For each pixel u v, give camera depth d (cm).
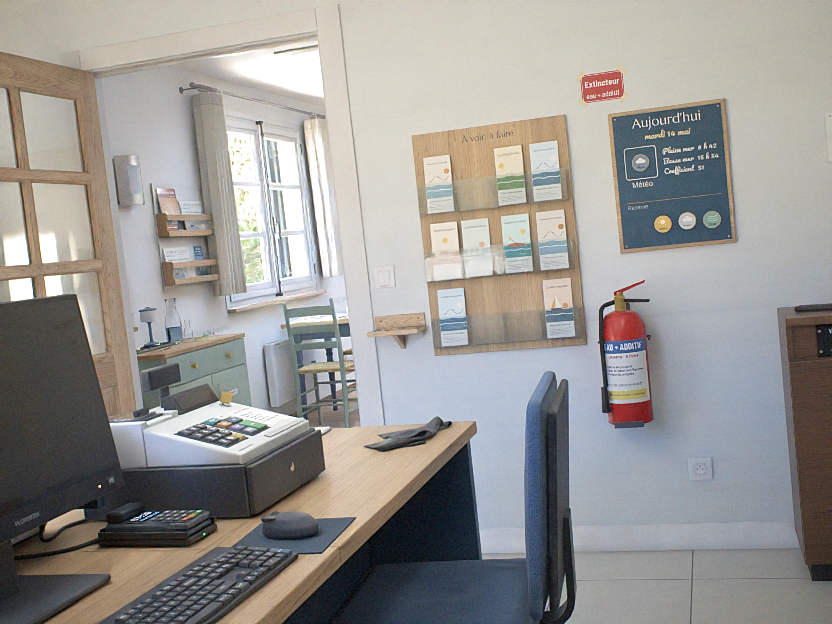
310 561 152.9
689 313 362.3
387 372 395.5
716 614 308.5
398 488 192.6
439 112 379.9
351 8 385.2
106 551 170.9
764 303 355.0
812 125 345.2
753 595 320.4
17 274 360.3
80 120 406.7
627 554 372.6
